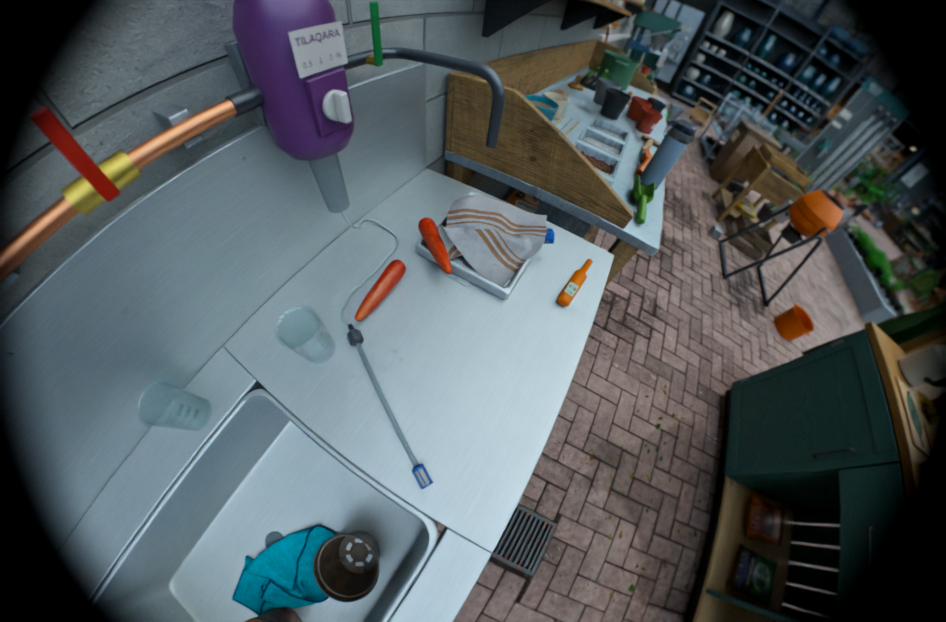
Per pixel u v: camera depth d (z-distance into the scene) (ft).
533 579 2.907
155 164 0.779
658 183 2.697
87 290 0.674
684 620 2.505
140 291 0.888
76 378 0.697
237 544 1.311
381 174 2.077
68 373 0.662
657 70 9.956
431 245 1.804
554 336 1.758
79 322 0.671
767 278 6.882
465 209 1.942
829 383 2.478
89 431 0.782
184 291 1.097
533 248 1.977
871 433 1.681
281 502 1.521
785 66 11.656
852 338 2.352
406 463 1.278
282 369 1.440
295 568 1.302
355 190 1.917
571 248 2.212
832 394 2.372
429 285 1.861
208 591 1.098
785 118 14.575
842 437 2.000
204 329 1.290
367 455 1.274
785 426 2.878
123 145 0.639
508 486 1.268
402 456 1.294
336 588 1.154
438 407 1.448
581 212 2.456
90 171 0.437
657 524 3.339
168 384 1.170
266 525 1.421
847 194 10.489
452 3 1.632
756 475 2.958
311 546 1.403
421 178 2.497
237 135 1.036
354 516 1.557
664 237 7.002
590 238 5.613
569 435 4.031
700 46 14.047
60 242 0.559
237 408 1.287
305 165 1.426
